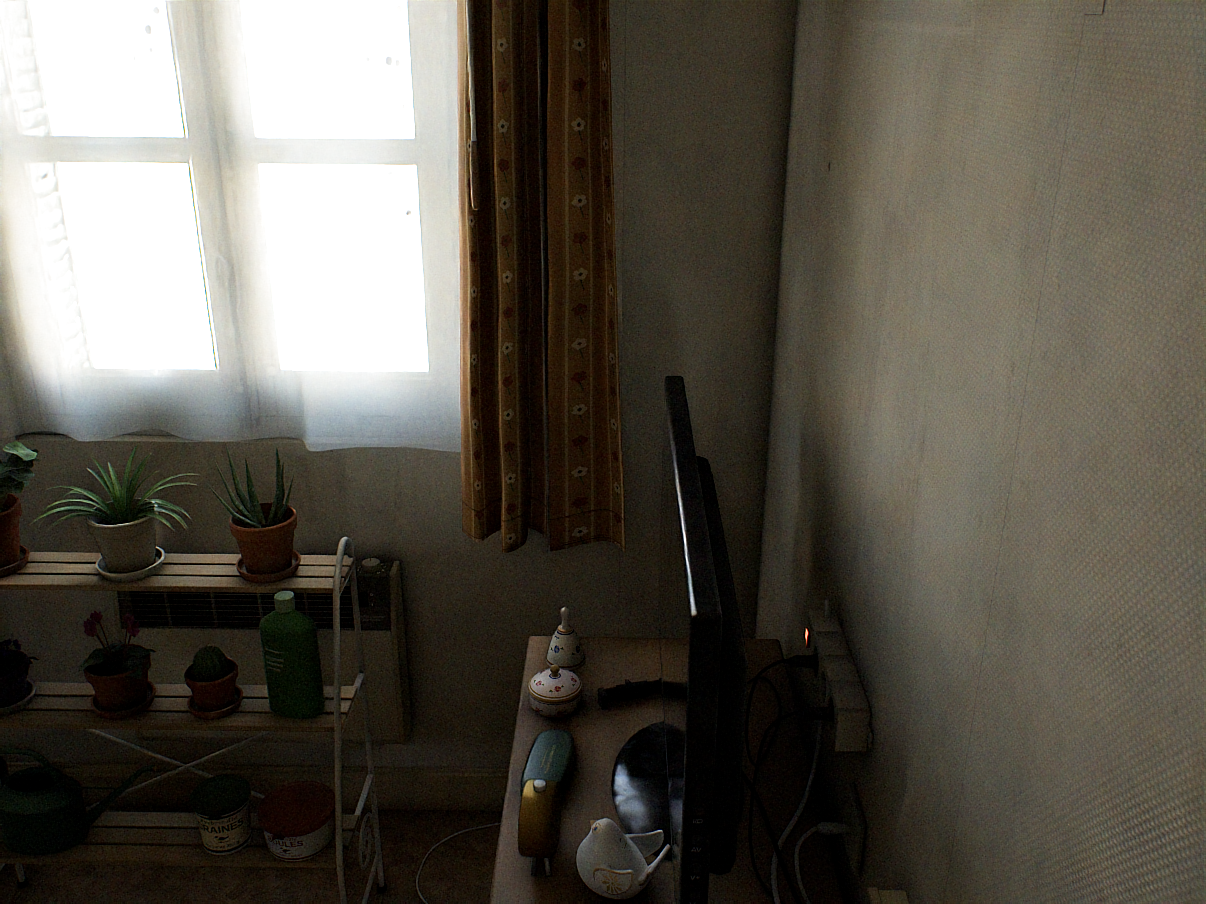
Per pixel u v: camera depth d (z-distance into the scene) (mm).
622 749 1641
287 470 2277
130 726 1966
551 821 1380
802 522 1816
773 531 2151
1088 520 715
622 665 1863
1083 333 725
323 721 1977
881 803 1260
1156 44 630
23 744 2547
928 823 1071
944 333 1035
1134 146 656
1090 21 719
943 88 1046
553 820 1396
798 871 1366
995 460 892
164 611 2366
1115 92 682
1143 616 639
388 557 2351
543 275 1869
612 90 1985
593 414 2021
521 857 1442
